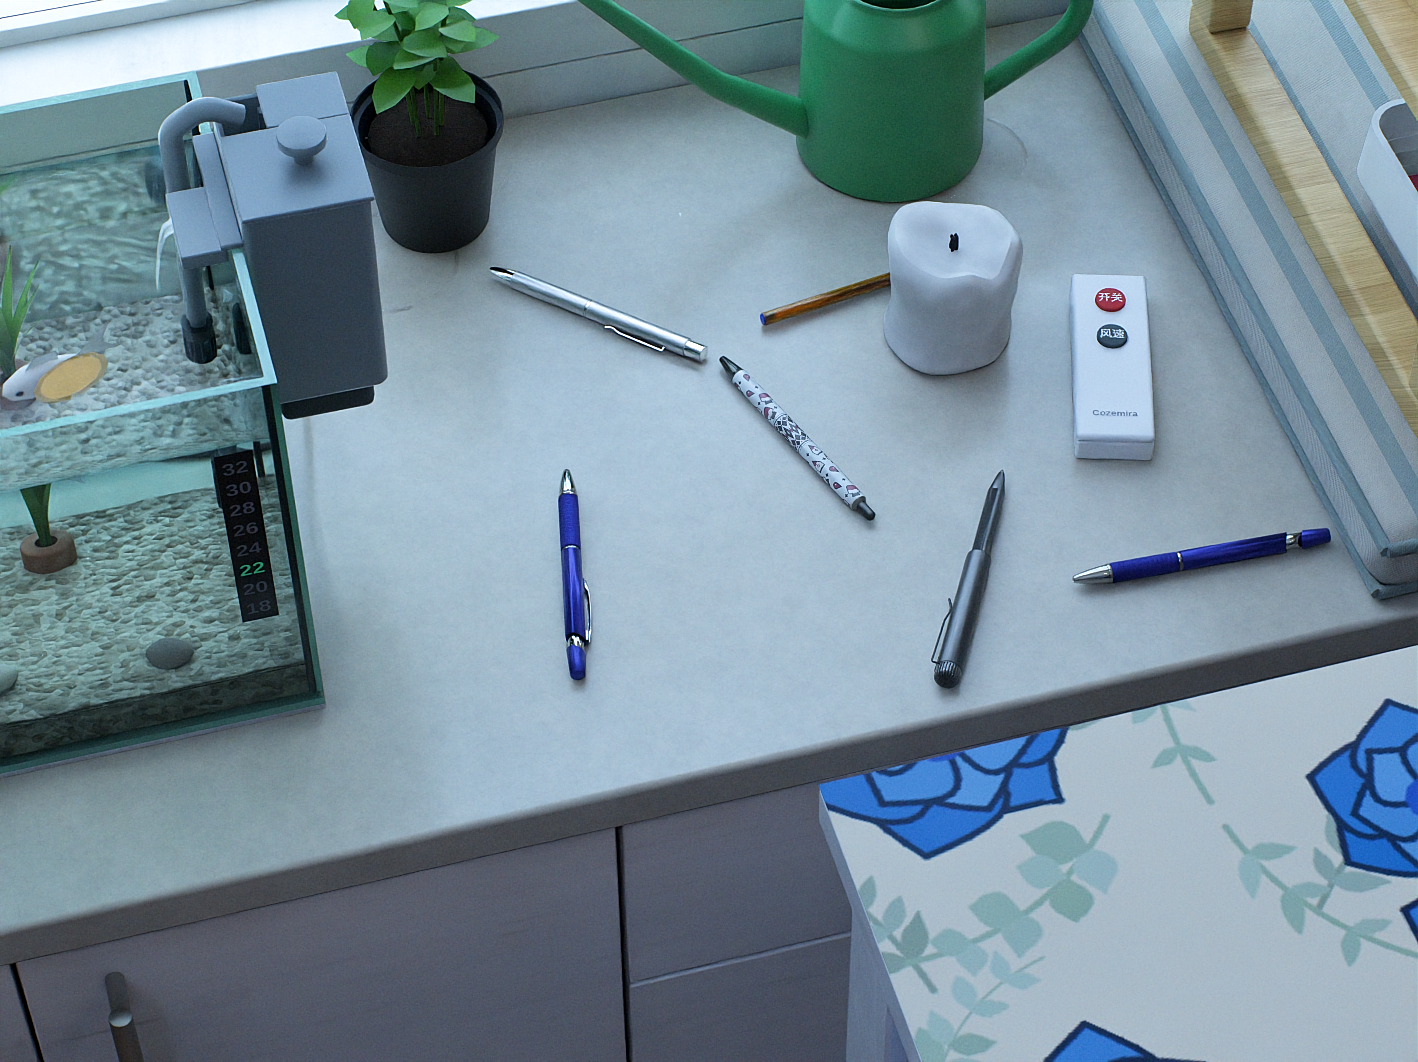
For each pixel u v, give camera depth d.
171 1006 1.730
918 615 1.746
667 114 1.999
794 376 1.858
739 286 1.904
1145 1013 1.071
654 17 1.976
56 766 1.686
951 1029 1.067
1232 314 1.872
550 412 1.842
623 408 1.843
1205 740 1.142
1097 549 1.775
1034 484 1.805
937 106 1.899
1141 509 1.793
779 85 2.015
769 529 1.786
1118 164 1.968
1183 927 1.092
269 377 1.530
